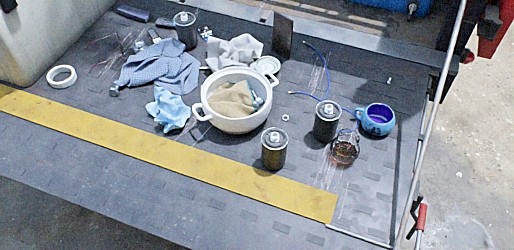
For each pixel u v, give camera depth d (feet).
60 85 4.870
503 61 8.884
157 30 5.603
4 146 4.466
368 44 5.467
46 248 6.193
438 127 7.730
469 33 5.086
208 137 4.475
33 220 6.473
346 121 4.641
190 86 4.931
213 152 4.357
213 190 4.072
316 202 3.978
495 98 8.205
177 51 5.222
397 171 4.233
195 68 5.074
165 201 4.061
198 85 4.966
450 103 8.110
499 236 6.390
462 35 5.138
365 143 4.452
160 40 5.407
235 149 4.379
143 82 4.902
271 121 4.629
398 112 4.732
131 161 4.275
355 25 5.714
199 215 3.975
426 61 5.272
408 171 4.235
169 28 5.633
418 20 5.798
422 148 3.711
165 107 4.535
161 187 4.119
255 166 4.253
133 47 5.258
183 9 5.902
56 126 4.524
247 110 4.529
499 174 7.096
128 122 4.598
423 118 4.819
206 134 4.505
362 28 5.675
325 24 5.721
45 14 4.819
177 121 4.569
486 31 4.838
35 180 4.269
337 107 4.225
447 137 7.583
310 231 3.823
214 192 4.059
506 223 6.527
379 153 4.371
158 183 4.138
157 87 4.653
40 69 4.982
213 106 4.441
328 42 5.485
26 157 4.389
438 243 6.309
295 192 4.044
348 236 3.788
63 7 5.053
